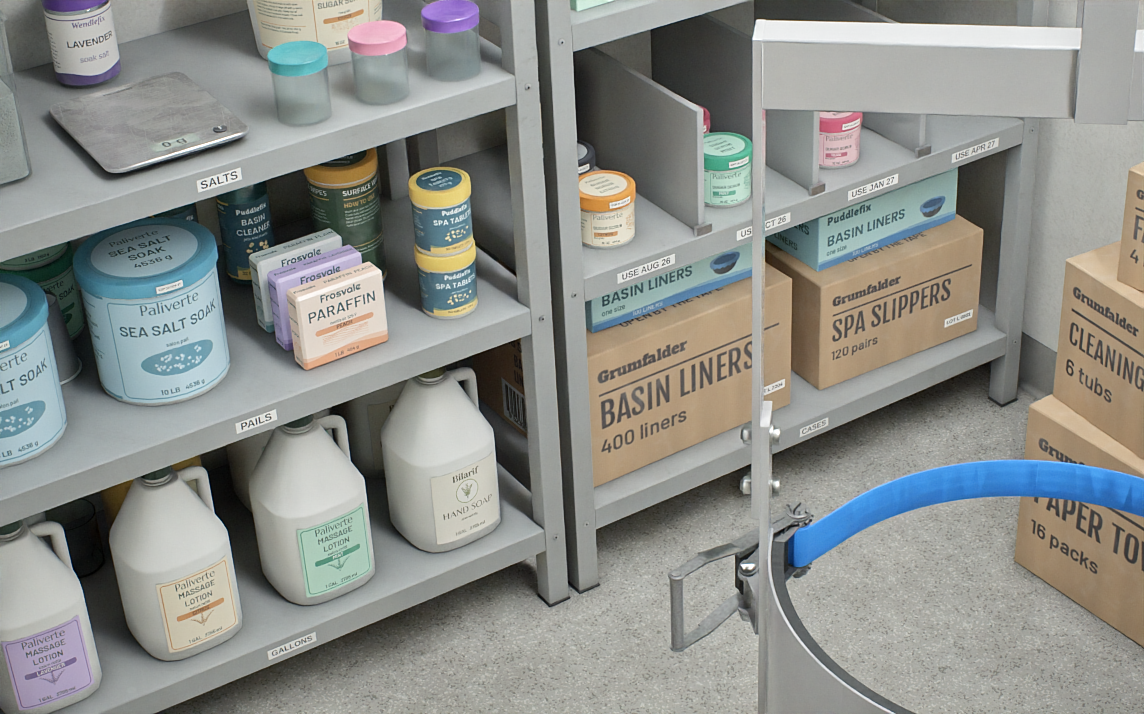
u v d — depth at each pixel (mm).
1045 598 3021
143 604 2706
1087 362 2866
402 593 2879
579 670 2929
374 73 2629
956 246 3301
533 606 3063
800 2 3241
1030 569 3075
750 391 3181
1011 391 3476
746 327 3113
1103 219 3229
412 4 2834
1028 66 1878
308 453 2767
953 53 1883
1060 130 3251
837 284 3191
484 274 2877
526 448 3172
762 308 2084
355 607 2843
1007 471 2493
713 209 2977
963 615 2997
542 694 2887
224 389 2639
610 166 3075
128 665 2749
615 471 3082
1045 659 2900
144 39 2768
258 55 2699
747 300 3089
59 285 2713
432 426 2858
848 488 3292
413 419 2867
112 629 2819
